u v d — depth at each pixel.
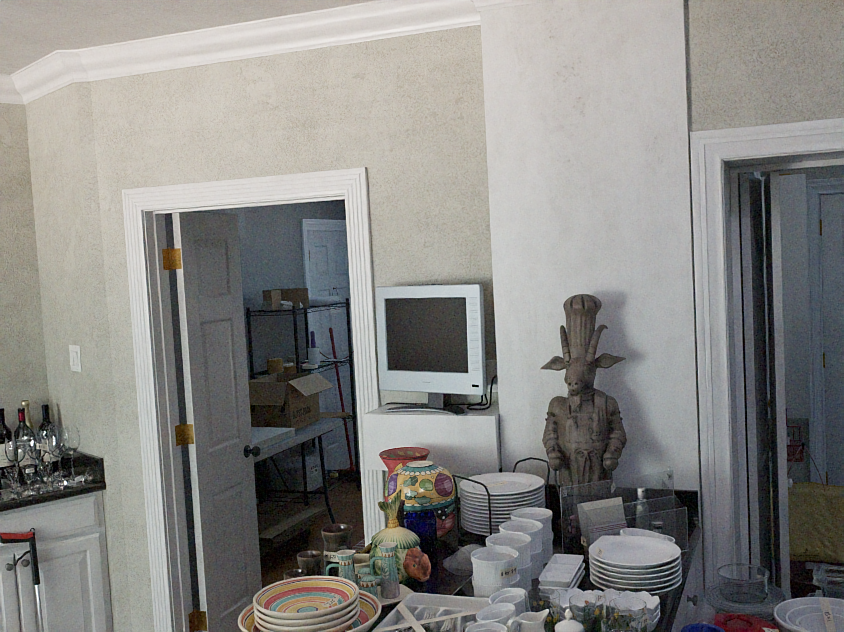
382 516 3.526
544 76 3.012
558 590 2.204
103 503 4.022
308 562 2.448
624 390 3.003
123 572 4.009
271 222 6.962
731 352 3.001
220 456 4.179
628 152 2.936
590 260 3.008
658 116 2.894
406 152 3.388
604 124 2.956
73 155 3.944
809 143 2.755
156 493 3.898
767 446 3.502
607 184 2.968
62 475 4.137
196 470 4.014
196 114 3.696
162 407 3.900
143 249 3.820
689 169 2.887
